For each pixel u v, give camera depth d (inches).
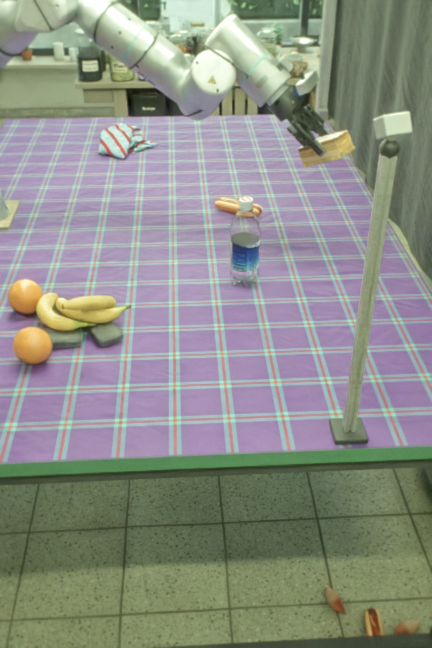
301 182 87.69
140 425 50.46
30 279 67.76
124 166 92.19
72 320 58.32
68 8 60.89
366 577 79.53
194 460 48.24
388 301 64.40
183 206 81.76
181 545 83.17
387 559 81.55
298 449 48.42
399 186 75.73
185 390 53.74
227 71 60.49
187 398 52.95
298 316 62.33
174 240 74.58
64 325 57.92
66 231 76.36
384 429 50.11
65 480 49.17
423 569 80.43
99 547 82.96
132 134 97.03
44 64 201.64
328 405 52.28
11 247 73.25
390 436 49.51
